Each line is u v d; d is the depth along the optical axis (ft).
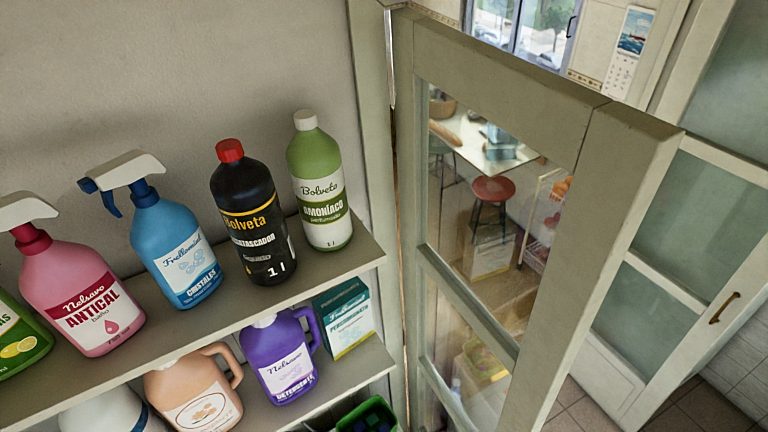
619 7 6.265
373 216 3.149
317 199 2.209
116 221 2.242
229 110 2.197
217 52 2.009
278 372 2.830
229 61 2.059
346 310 3.109
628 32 6.250
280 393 2.993
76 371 2.009
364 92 2.488
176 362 2.470
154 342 2.102
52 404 1.895
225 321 2.171
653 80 4.374
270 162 2.495
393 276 3.729
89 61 1.788
